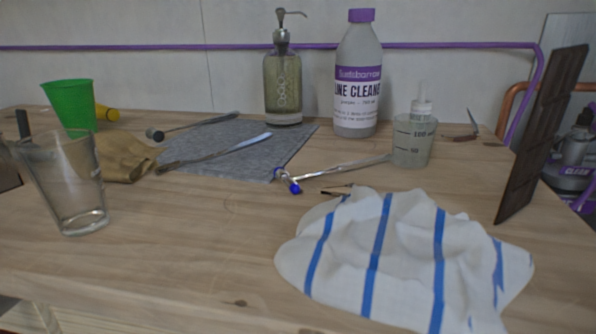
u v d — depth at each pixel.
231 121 0.687
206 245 0.311
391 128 0.633
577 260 0.281
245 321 0.237
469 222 0.251
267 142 0.562
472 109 0.645
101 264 0.290
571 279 0.261
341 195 0.383
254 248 0.306
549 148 0.328
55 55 0.822
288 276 0.262
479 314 0.209
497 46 0.576
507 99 0.597
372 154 0.513
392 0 0.599
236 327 0.243
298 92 0.597
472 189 0.402
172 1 0.695
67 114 0.576
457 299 0.215
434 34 0.606
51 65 0.838
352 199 0.330
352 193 0.350
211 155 0.469
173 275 0.275
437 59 0.622
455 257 0.244
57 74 0.845
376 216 0.297
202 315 0.246
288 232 0.328
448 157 0.495
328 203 0.341
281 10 0.551
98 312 0.279
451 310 0.206
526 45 0.554
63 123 0.588
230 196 0.399
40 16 0.786
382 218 0.292
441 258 0.239
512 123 0.580
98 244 0.317
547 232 0.319
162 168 0.460
